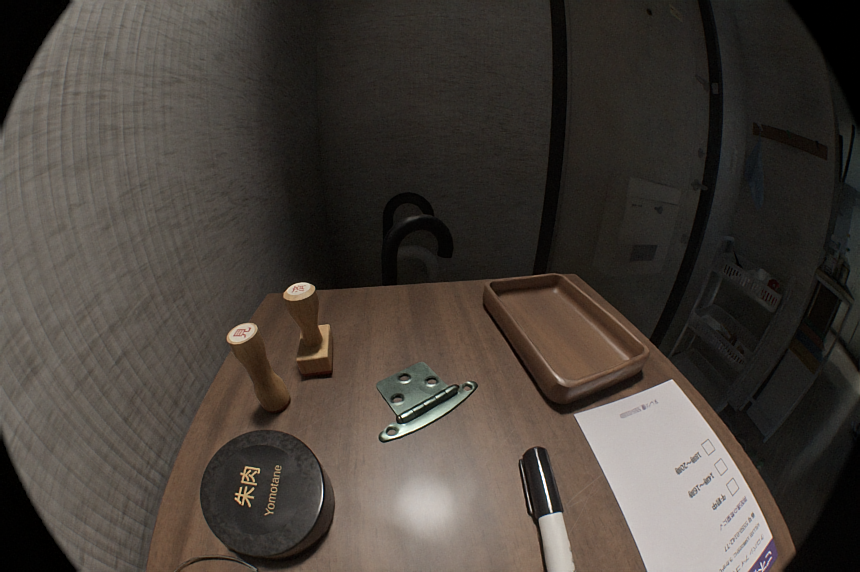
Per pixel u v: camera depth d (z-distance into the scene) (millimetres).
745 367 556
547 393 142
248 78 192
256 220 255
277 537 62
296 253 382
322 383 159
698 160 656
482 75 466
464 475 108
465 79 468
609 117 576
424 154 539
